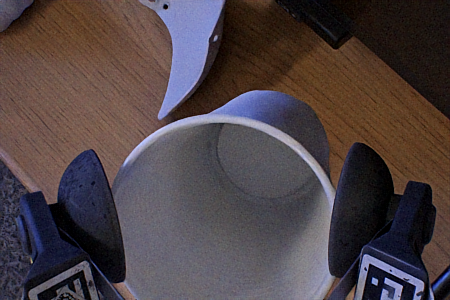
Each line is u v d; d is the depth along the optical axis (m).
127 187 0.294
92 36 0.743
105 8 0.752
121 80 0.727
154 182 0.321
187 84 0.699
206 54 0.630
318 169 0.276
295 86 0.718
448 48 0.566
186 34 0.723
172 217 0.335
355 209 0.269
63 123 0.716
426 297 0.252
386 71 0.719
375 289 0.257
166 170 0.332
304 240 0.335
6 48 0.742
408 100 0.709
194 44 0.713
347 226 0.269
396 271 0.251
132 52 0.736
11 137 0.713
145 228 0.313
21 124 0.717
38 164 0.704
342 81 0.717
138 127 0.711
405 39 0.601
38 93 0.726
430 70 0.603
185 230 0.339
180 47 0.727
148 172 0.310
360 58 0.724
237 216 0.371
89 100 0.722
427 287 0.250
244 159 0.380
